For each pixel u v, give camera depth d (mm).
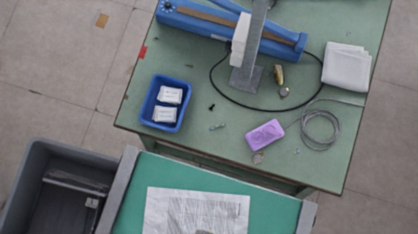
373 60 2032
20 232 2582
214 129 1970
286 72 2020
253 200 1912
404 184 2676
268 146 1956
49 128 2736
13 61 2817
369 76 2017
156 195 1914
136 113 1983
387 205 2652
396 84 2793
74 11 2882
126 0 2897
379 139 2727
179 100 1977
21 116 2750
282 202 1910
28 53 2827
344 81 1989
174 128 1963
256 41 1631
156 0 2897
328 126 1973
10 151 2709
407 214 2643
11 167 2691
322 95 2000
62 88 2784
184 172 1934
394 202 2656
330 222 2633
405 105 2768
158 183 1925
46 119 2747
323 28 2060
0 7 2886
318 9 2078
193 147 1955
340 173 1934
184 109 1951
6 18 2872
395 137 2730
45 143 2498
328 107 1990
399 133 2735
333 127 1973
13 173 2684
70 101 2769
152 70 2021
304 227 1879
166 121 1959
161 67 2023
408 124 2745
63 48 2834
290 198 1914
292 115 1982
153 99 1992
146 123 1939
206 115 1982
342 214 2642
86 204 2558
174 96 1977
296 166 1940
